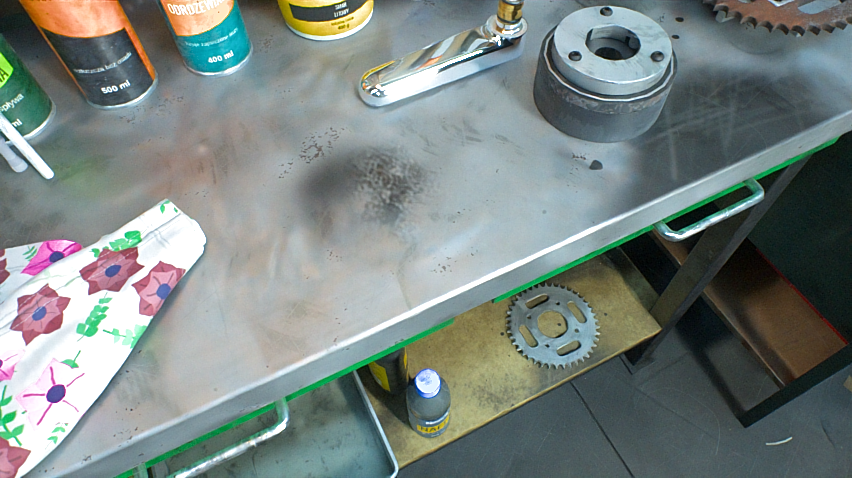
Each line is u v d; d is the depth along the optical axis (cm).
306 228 44.0
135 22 57.8
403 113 50.4
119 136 49.5
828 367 91.8
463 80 52.4
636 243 142.6
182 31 49.2
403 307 40.3
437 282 41.3
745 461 114.8
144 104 51.5
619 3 58.0
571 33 46.8
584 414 120.4
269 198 45.6
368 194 45.7
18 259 42.0
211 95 52.0
